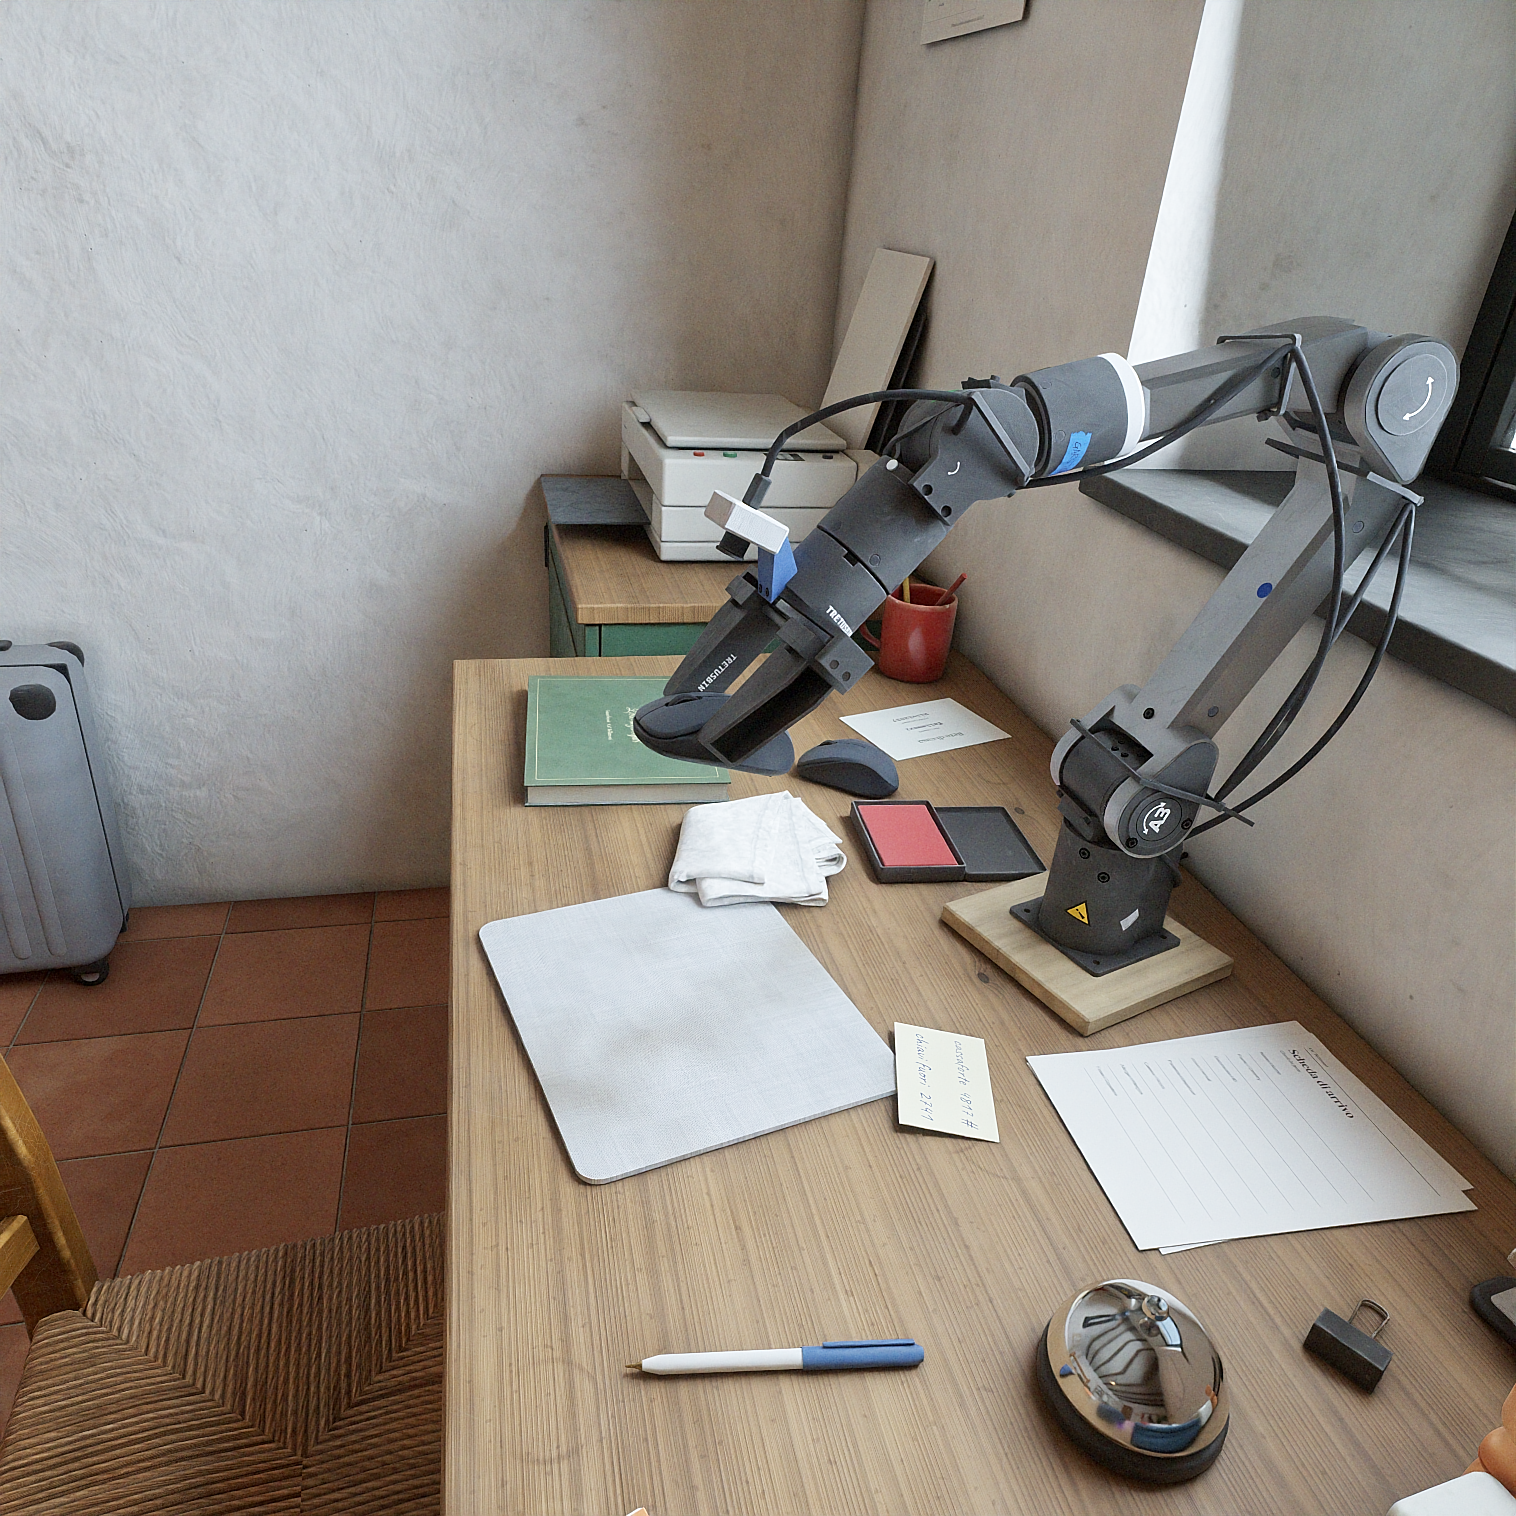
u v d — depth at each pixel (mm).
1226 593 738
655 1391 511
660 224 1713
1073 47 1103
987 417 582
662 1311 547
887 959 811
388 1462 752
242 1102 1639
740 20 1618
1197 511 949
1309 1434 517
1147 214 998
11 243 1543
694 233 1730
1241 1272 592
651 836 939
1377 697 764
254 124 1543
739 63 1642
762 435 1466
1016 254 1231
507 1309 542
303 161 1574
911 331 1485
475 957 779
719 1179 621
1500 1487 459
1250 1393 532
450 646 1942
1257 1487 494
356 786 2022
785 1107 666
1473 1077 707
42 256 1557
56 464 1676
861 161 1690
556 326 1745
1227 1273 591
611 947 792
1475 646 682
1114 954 804
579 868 888
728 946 803
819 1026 733
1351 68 966
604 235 1702
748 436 1454
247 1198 1492
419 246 1653
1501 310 1076
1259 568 723
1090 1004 757
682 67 1627
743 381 1850
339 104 1554
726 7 1606
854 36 1663
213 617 1828
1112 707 784
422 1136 1605
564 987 749
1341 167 1003
